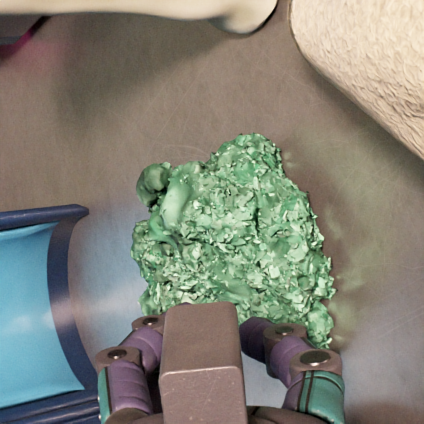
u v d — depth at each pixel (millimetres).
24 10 259
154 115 377
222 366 157
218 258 292
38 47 480
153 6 278
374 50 185
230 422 160
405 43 174
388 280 266
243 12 292
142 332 248
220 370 157
